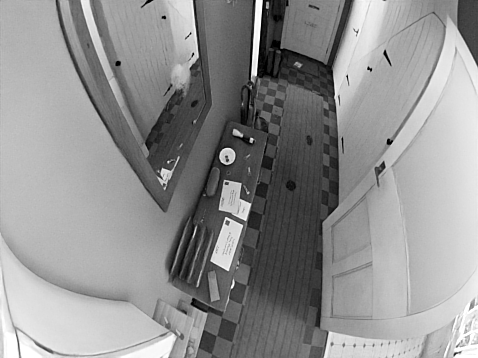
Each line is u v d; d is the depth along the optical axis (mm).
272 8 2279
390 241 761
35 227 159
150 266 646
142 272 590
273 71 2811
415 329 384
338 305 1193
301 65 3059
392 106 1090
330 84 2883
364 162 1487
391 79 1107
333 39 2744
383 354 1146
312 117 2482
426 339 961
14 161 93
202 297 829
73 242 271
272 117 2445
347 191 1756
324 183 2037
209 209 1029
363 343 1261
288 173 2076
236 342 1347
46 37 110
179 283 851
